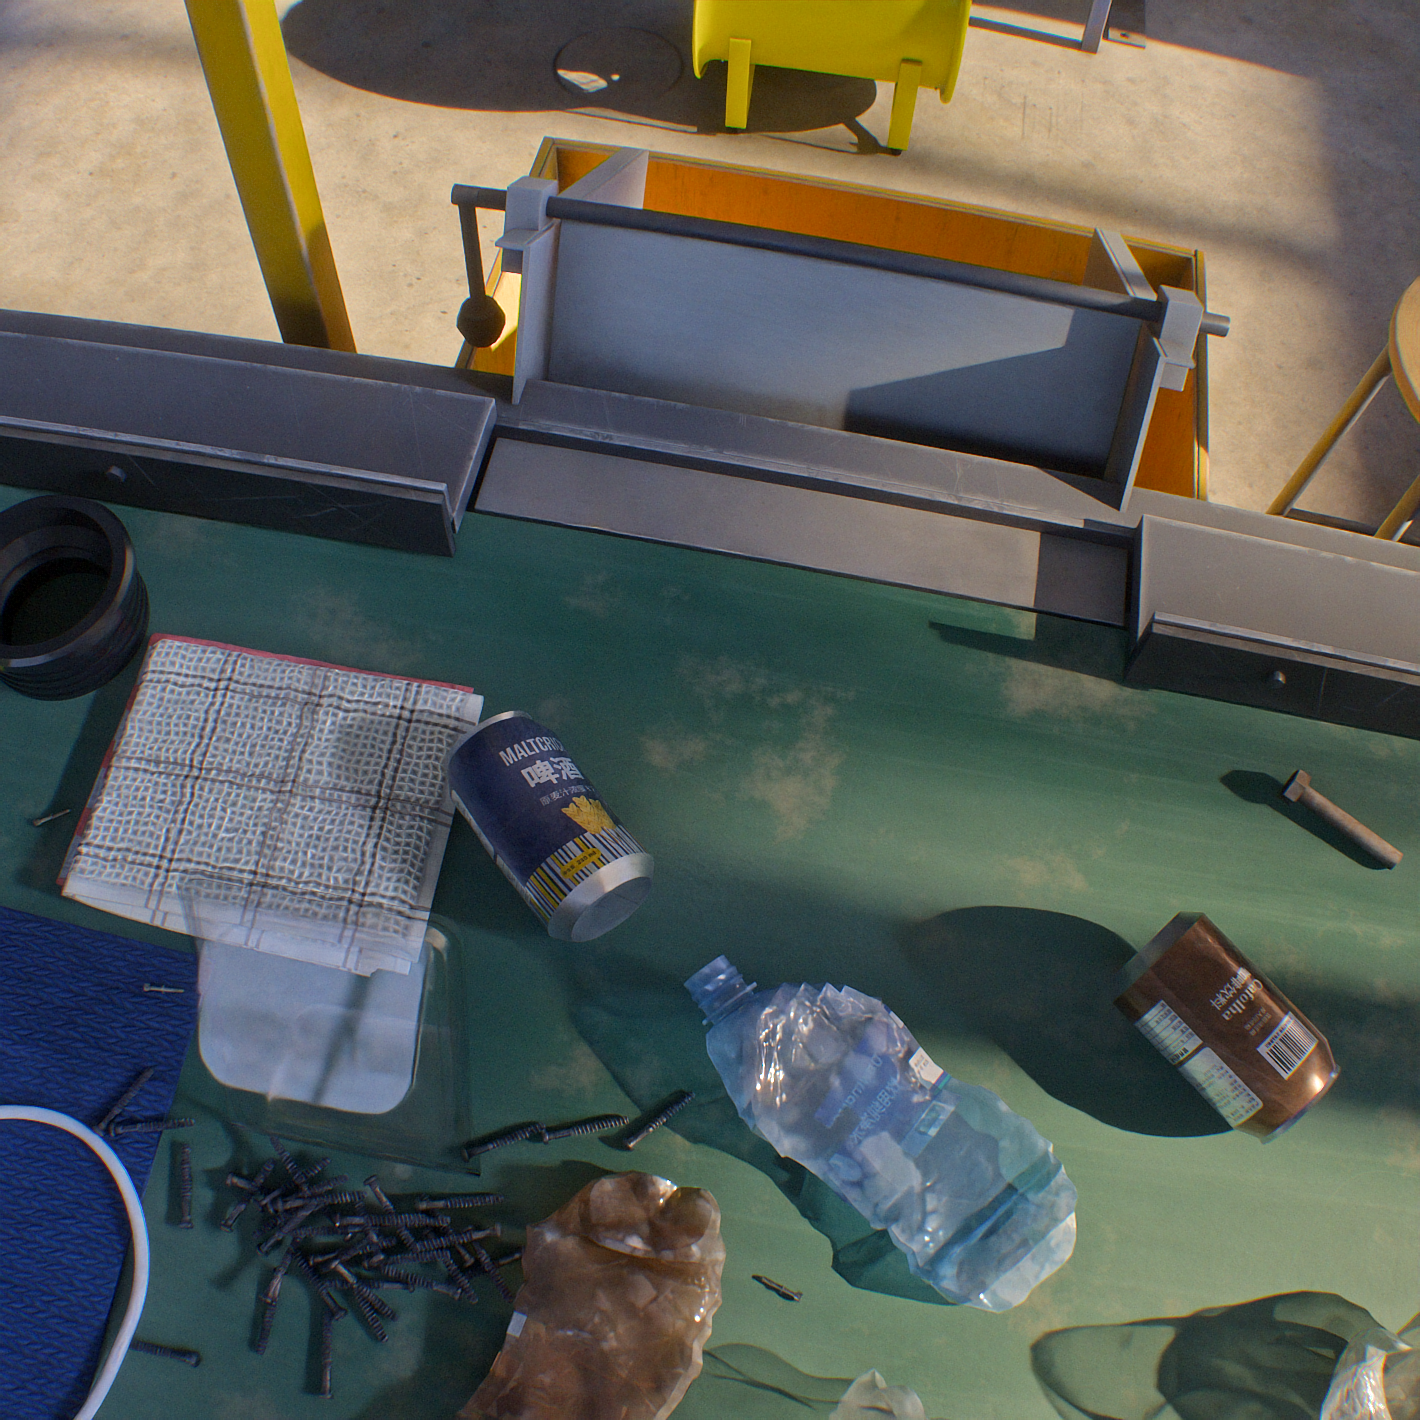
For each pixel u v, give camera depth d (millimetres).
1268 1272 682
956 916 767
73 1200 673
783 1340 664
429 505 808
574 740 807
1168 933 699
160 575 848
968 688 831
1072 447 923
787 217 1486
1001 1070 729
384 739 785
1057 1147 711
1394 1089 727
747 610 850
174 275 2085
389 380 906
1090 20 2347
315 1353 651
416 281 2086
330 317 1031
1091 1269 682
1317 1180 704
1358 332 2123
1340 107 2390
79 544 819
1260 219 2229
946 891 773
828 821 790
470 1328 660
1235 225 2218
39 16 2401
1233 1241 689
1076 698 831
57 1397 627
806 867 777
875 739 814
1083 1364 660
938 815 794
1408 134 2371
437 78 2307
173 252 2107
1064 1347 664
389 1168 695
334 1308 656
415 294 2074
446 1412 641
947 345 902
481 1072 719
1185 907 773
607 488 888
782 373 927
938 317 893
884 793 799
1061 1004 746
